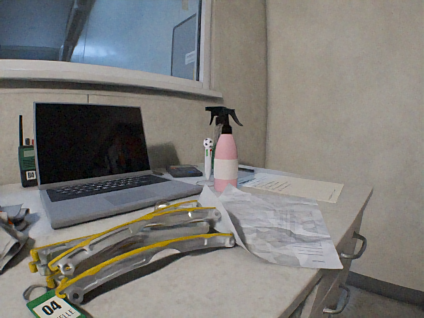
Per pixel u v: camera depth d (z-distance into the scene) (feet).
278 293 0.559
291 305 0.524
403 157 2.678
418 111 2.424
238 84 3.861
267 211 1.254
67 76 1.856
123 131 1.953
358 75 3.093
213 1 3.256
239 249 0.828
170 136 2.996
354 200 1.414
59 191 1.296
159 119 2.843
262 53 4.297
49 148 1.413
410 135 2.565
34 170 1.543
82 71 2.124
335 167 3.582
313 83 3.741
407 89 2.510
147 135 2.748
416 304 2.295
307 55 3.745
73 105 1.619
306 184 1.923
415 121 2.481
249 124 4.203
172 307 0.502
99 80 2.107
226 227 0.873
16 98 1.604
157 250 0.643
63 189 1.366
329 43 3.379
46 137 1.407
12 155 1.643
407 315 2.160
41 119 1.392
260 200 1.469
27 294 0.423
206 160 2.052
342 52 3.231
